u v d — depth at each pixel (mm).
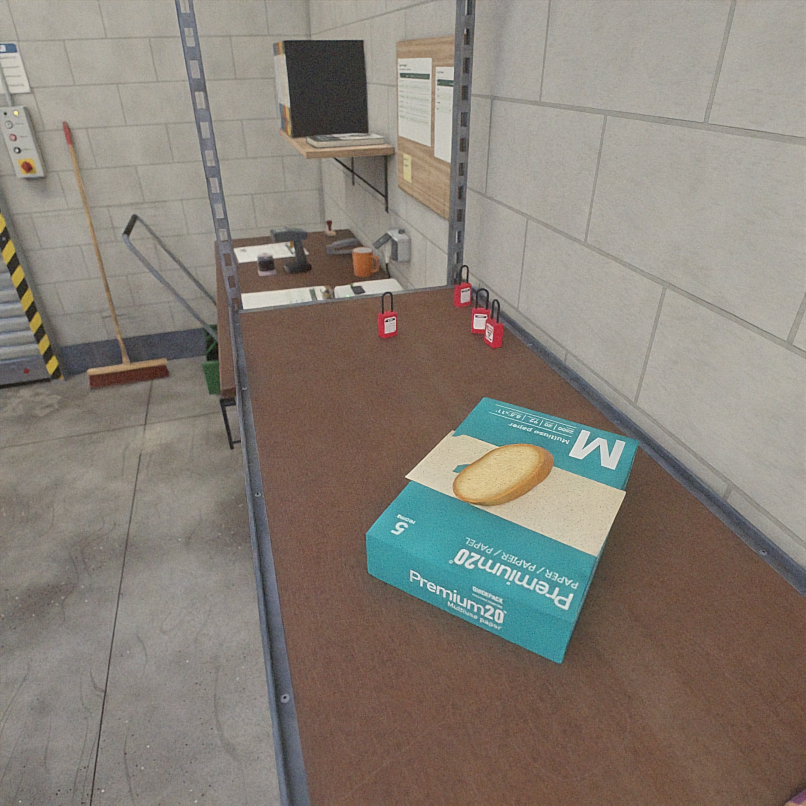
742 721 441
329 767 417
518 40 986
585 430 693
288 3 2753
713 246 657
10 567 2089
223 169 3068
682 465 710
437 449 660
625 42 734
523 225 1089
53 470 2596
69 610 1925
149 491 2470
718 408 693
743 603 541
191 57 938
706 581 565
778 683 468
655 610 536
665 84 682
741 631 514
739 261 626
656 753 422
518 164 1066
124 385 3281
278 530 632
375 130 1987
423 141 1505
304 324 1121
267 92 2936
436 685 473
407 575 543
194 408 3060
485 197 1228
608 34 762
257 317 1153
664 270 743
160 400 3134
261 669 1742
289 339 1062
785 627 516
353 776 411
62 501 2412
